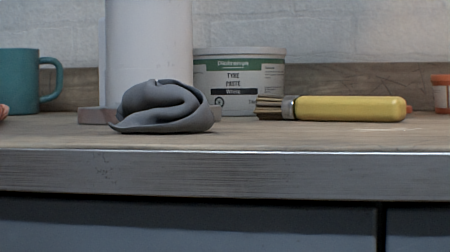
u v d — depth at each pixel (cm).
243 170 48.8
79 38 118.1
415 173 46.1
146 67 74.2
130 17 74.1
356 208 49.0
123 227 53.0
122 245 53.1
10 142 53.6
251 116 92.0
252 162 48.6
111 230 53.2
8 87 103.2
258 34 111.1
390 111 72.8
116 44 75.1
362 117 74.6
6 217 55.3
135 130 60.2
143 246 52.7
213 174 49.3
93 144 51.8
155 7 73.9
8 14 121.0
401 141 50.2
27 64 104.3
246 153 48.7
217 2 112.4
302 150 48.2
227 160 49.0
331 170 47.4
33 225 54.7
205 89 92.6
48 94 117.6
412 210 48.1
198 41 113.4
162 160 50.1
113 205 53.1
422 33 105.3
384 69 104.8
